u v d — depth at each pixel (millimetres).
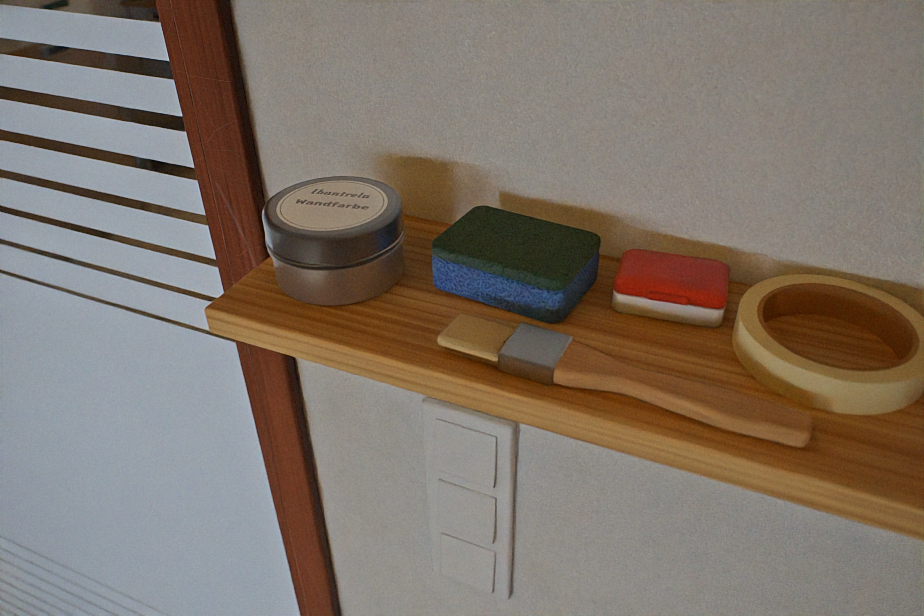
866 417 352
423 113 481
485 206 469
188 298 705
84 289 769
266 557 912
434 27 447
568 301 413
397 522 735
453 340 390
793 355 360
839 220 408
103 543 1098
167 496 935
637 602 648
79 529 1108
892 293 417
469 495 647
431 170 501
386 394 641
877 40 357
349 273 422
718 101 402
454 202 507
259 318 425
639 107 421
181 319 727
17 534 1228
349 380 651
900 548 505
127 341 787
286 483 754
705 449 337
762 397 365
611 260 472
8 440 1046
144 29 556
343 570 827
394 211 430
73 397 901
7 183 728
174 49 524
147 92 588
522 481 627
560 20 414
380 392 642
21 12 599
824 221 412
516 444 607
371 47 471
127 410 864
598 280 453
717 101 402
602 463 578
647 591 635
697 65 397
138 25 556
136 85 589
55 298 801
